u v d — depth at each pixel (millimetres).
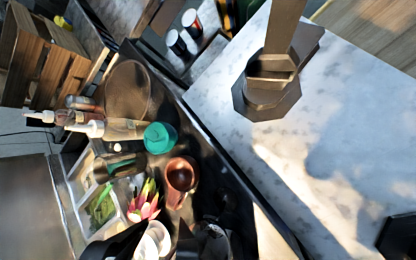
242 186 297
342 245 303
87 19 586
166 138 320
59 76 521
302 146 342
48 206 531
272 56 213
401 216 262
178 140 379
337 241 307
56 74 510
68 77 542
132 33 513
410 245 255
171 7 573
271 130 375
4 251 405
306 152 338
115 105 518
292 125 353
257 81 280
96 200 568
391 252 265
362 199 291
